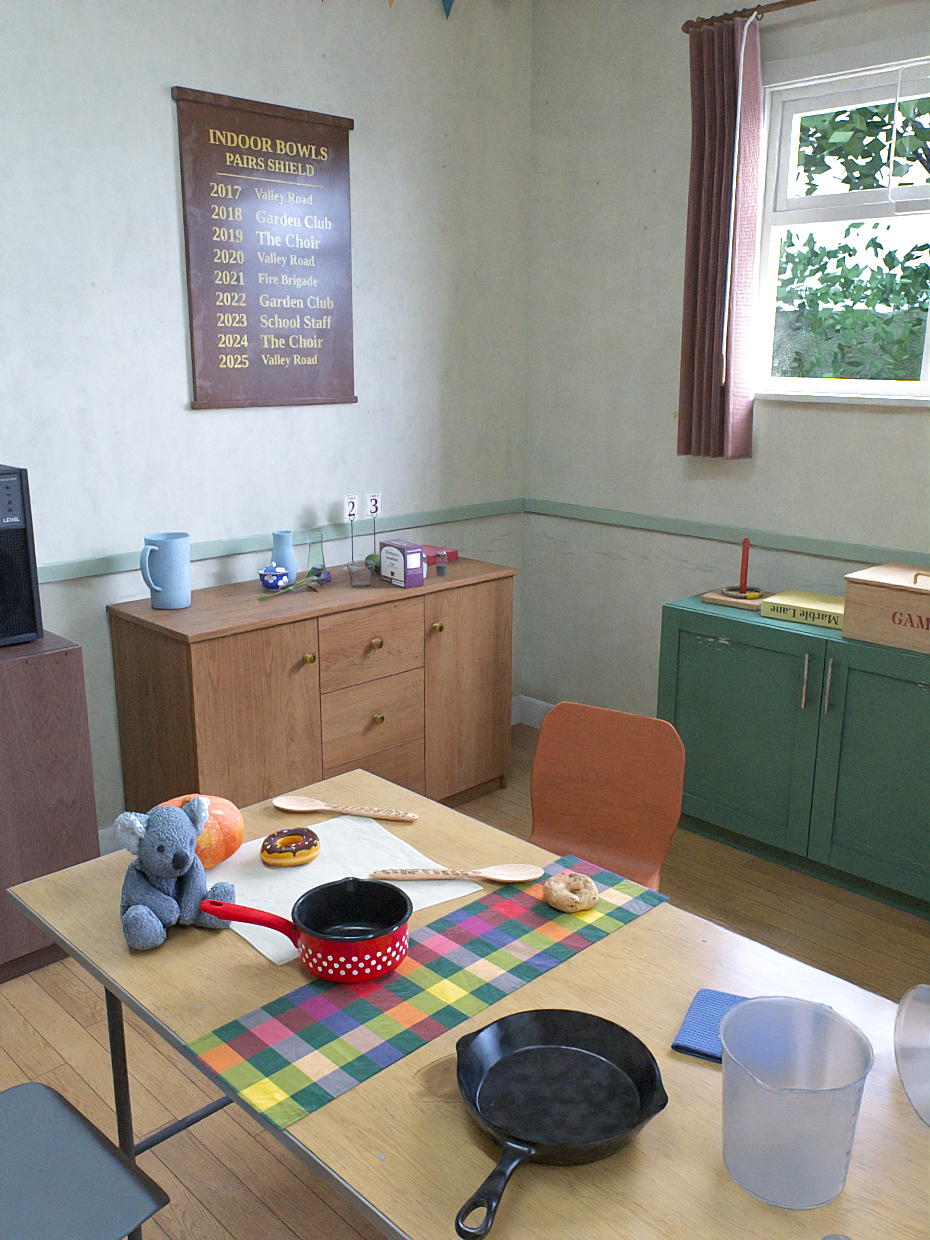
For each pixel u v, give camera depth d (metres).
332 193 3.495
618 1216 1.112
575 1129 1.229
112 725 3.307
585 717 2.535
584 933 1.644
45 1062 2.451
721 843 3.549
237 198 3.258
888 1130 1.237
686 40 3.568
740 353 3.501
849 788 3.142
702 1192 1.144
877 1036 1.405
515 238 4.142
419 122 3.716
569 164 3.993
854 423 3.386
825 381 3.466
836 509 3.479
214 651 2.946
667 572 3.998
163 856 1.603
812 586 3.587
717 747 3.451
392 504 3.947
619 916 1.694
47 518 3.044
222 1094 2.350
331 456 3.711
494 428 4.251
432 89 3.729
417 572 3.442
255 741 3.100
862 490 3.405
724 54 3.285
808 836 3.263
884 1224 1.104
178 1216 2.021
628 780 2.477
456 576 3.611
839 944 2.954
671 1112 1.264
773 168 3.467
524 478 4.428
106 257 3.027
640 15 3.674
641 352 3.910
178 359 3.240
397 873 1.799
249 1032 1.403
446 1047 1.378
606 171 3.882
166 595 3.123
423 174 3.769
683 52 3.584
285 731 3.171
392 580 3.478
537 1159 1.166
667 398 3.865
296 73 3.345
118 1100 1.806
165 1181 2.106
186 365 3.262
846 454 3.422
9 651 2.635
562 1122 1.241
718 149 3.395
